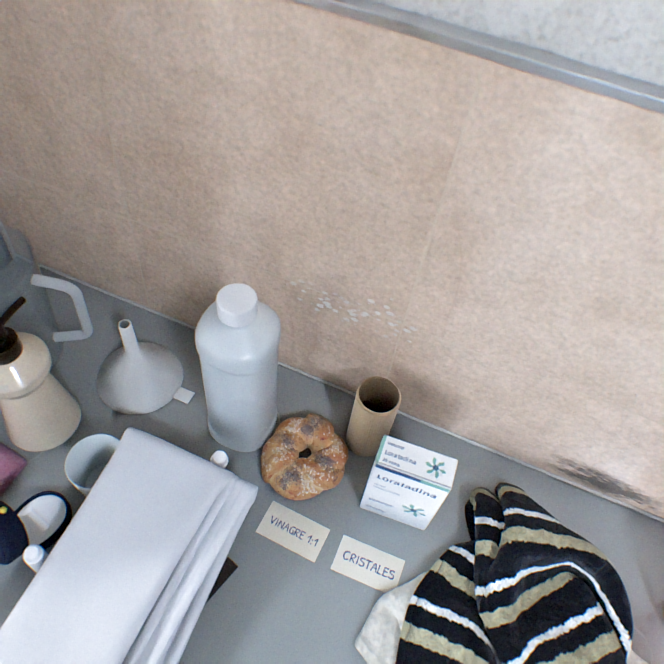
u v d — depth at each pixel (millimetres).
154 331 729
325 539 601
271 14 399
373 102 418
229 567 573
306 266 572
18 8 477
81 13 457
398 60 389
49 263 760
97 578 490
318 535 603
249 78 442
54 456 624
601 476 636
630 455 591
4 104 570
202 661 528
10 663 449
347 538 604
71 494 603
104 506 516
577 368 532
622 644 546
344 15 378
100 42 471
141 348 649
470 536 615
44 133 578
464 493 645
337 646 546
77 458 586
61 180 623
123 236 653
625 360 503
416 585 571
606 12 336
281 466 615
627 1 328
